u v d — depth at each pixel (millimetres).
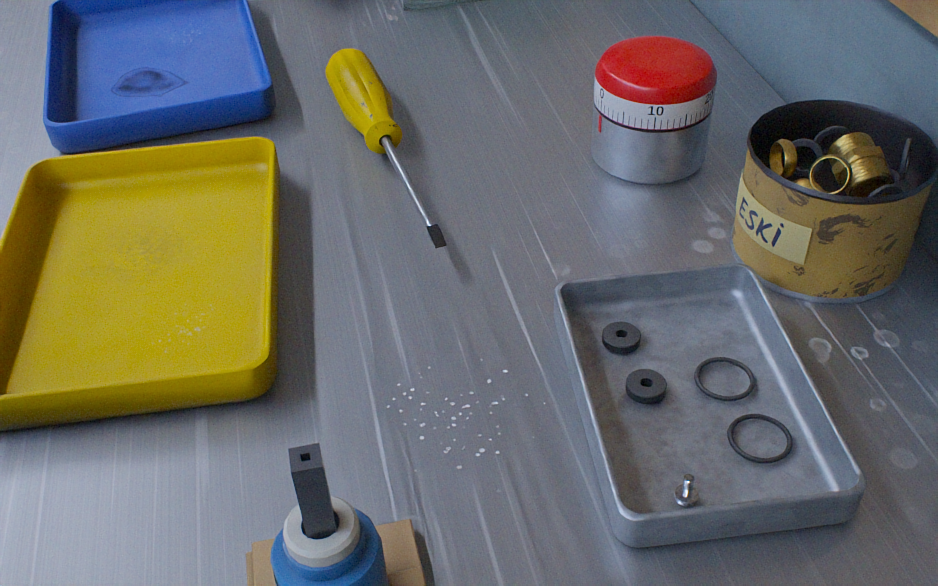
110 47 657
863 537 349
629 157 508
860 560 342
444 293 458
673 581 339
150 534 362
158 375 420
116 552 356
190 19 685
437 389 412
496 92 598
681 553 347
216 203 515
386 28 670
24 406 391
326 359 428
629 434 386
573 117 573
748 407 394
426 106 589
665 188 516
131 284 467
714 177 521
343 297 459
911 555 343
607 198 511
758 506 338
